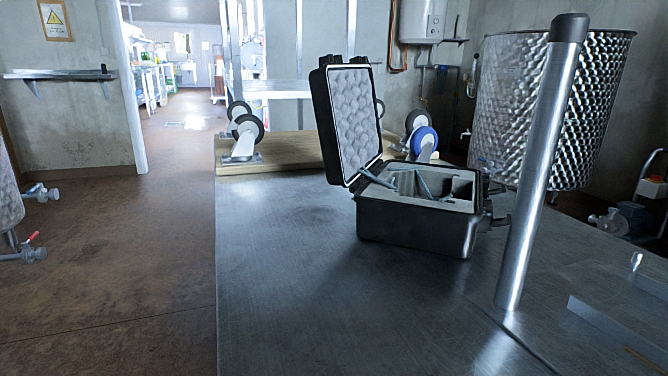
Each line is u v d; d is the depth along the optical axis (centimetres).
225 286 42.1
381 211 50.4
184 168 353.7
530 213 34.1
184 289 168.8
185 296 163.8
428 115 98.4
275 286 42.3
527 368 31.5
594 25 260.5
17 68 279.5
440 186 64.9
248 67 503.1
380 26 338.5
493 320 37.3
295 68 337.8
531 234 34.9
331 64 48.6
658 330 35.7
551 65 30.0
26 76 268.0
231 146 100.6
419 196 67.0
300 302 39.6
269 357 32.2
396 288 42.3
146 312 153.1
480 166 245.3
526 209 34.1
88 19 283.2
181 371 124.6
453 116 412.1
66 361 127.8
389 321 36.9
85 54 290.3
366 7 330.4
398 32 351.9
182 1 1076.2
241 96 122.9
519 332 35.1
